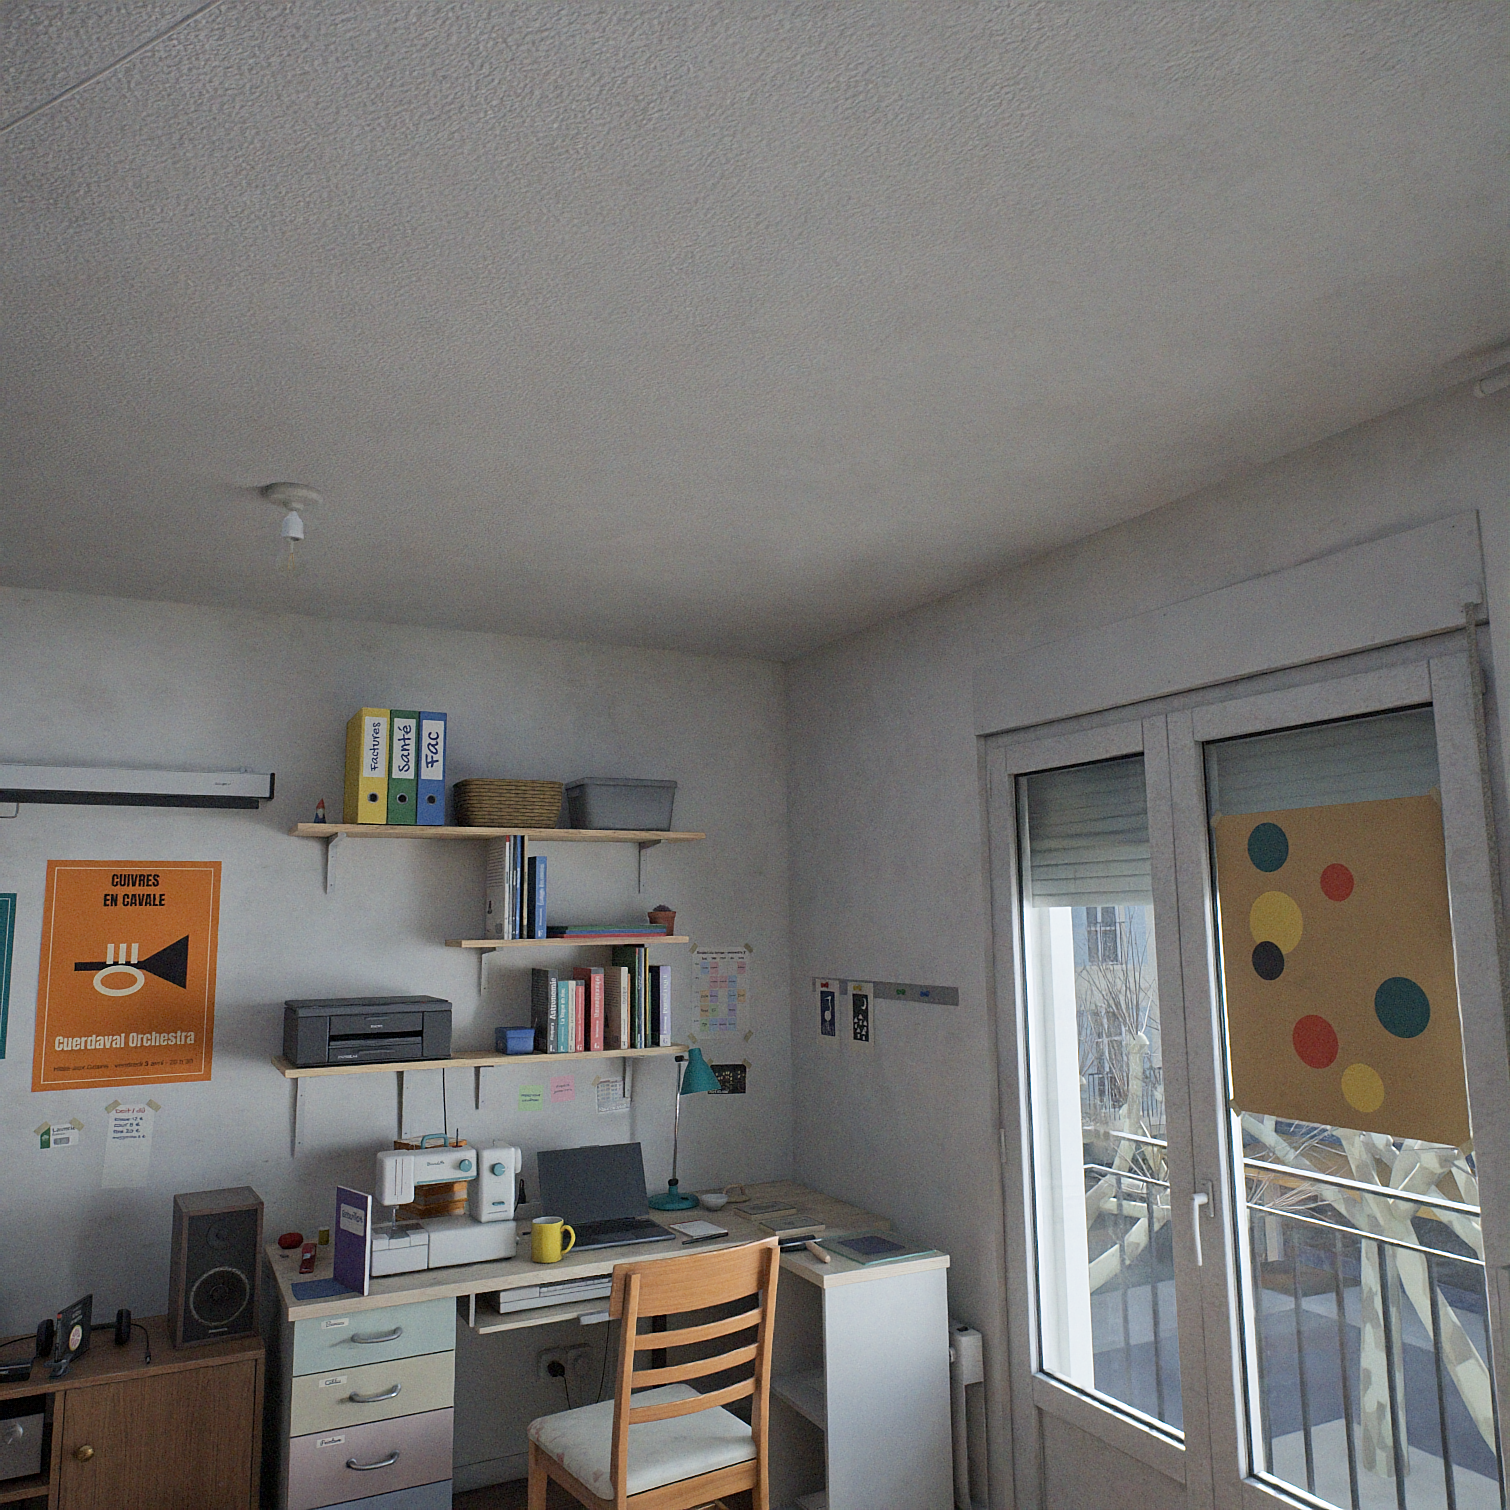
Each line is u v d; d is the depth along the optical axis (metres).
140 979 3.217
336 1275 2.893
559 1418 2.755
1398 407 2.173
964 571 3.170
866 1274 2.949
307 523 2.724
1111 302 1.787
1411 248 1.652
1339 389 2.095
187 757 3.340
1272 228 1.599
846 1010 3.760
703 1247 3.167
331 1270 2.996
